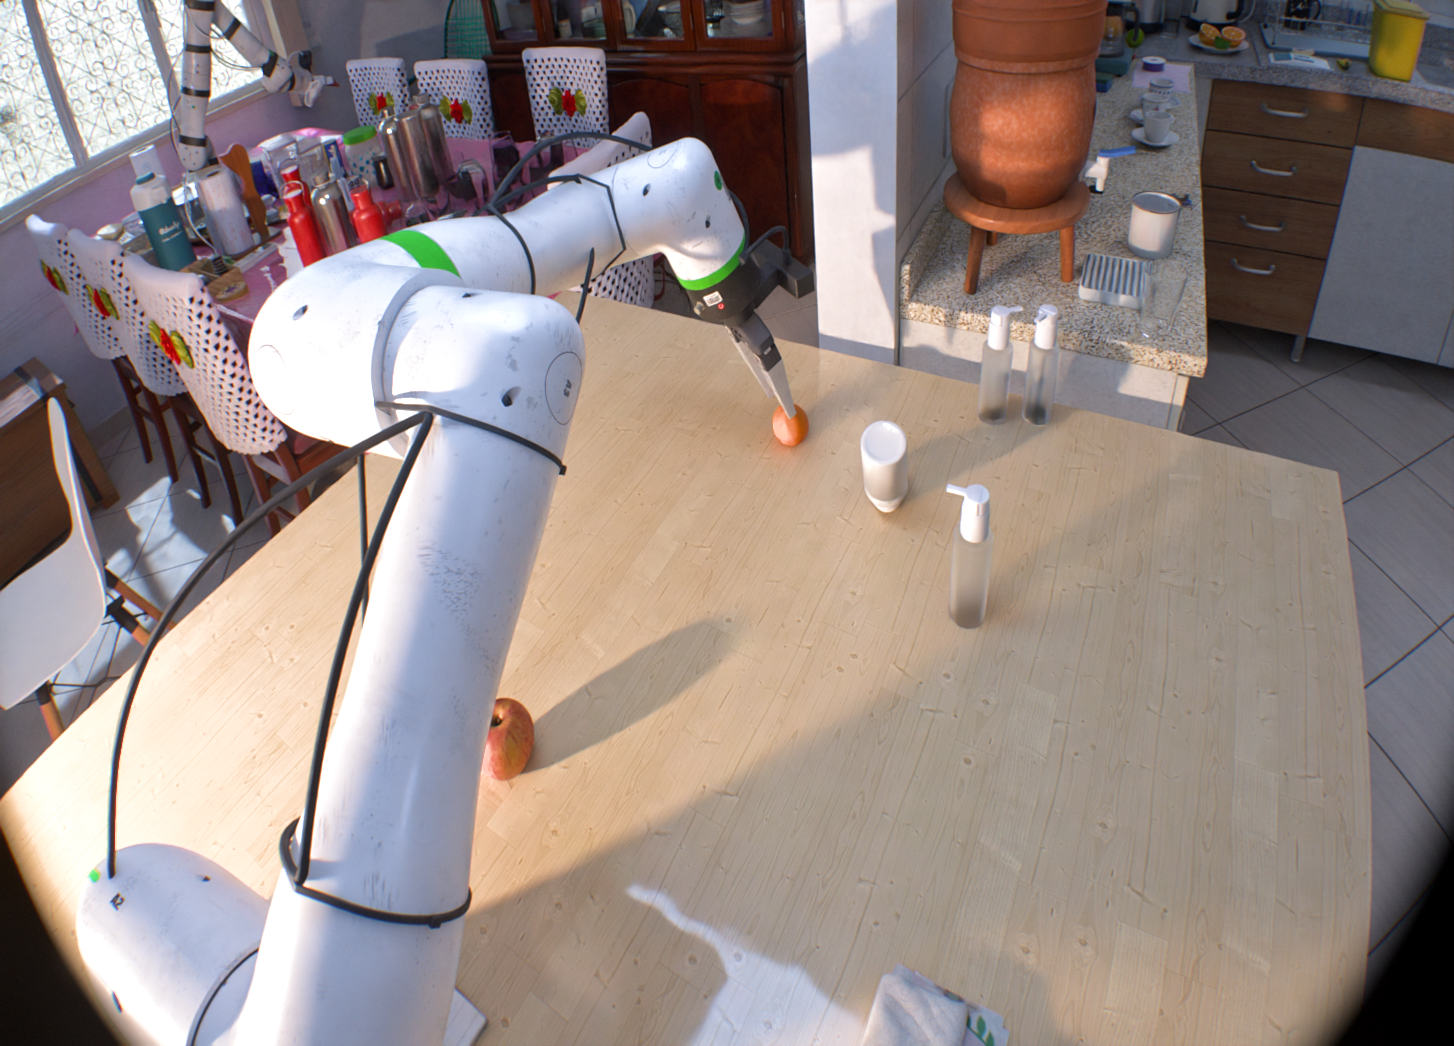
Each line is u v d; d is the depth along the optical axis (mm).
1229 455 986
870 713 778
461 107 3115
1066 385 1192
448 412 455
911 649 831
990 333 1048
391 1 4034
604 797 742
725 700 812
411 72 4237
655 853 693
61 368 2836
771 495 1049
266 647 938
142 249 2396
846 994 581
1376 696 1508
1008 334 1040
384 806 396
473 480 449
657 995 597
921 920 617
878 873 653
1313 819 611
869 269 1263
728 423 1186
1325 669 723
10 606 1584
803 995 585
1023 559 906
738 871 671
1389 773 1367
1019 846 652
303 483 447
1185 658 767
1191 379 2471
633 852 696
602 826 719
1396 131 1942
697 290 925
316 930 368
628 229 883
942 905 624
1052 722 739
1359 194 2073
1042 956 579
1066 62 1036
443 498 443
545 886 678
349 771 403
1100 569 877
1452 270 1993
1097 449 1034
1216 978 535
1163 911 585
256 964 384
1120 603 835
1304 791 633
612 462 1148
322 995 357
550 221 801
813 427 1152
